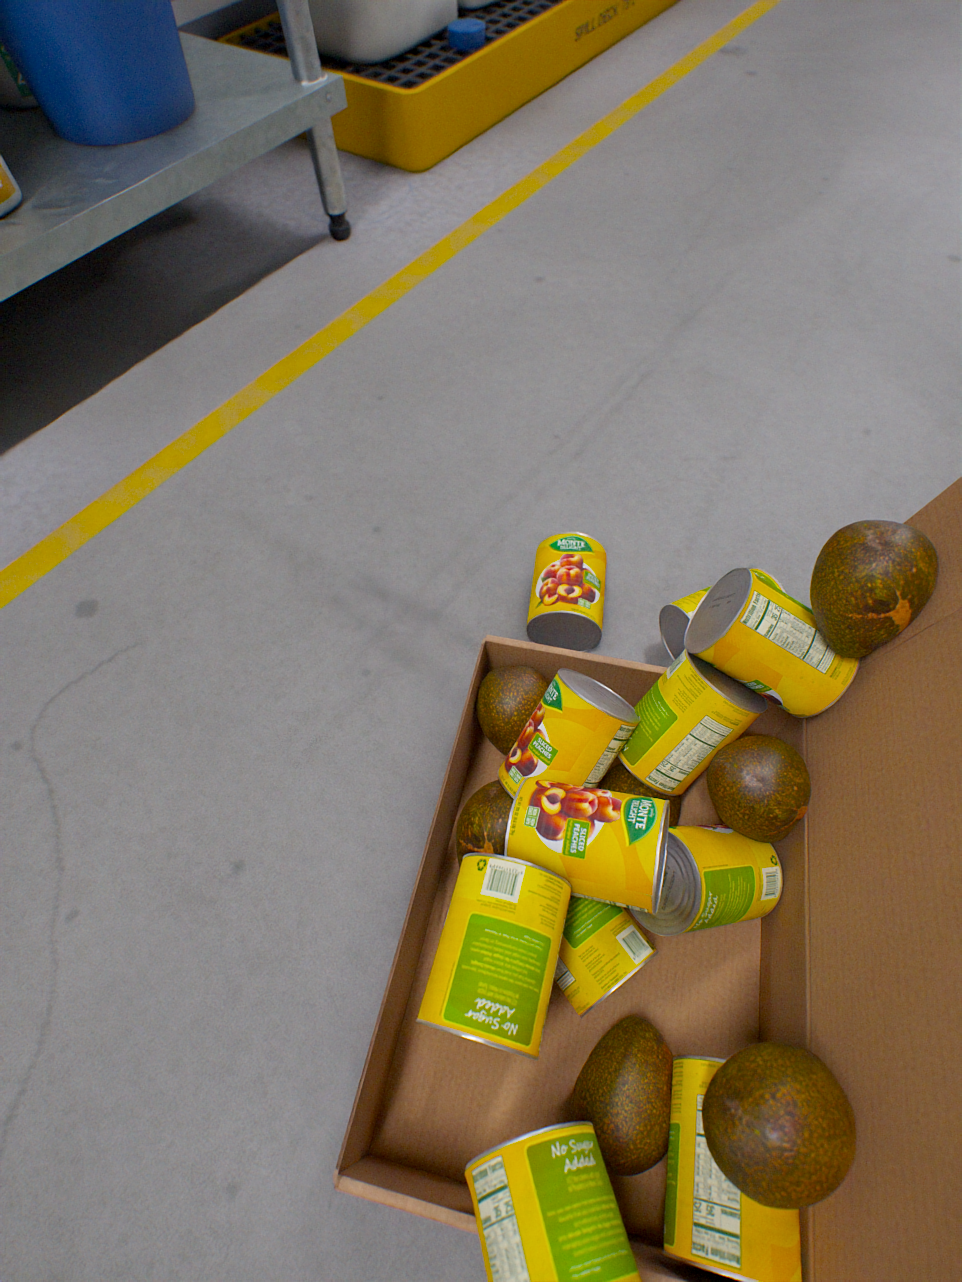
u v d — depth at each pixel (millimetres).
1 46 887
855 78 1428
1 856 613
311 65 948
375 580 766
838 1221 365
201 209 1228
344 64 1257
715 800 501
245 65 1008
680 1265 406
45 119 930
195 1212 475
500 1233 338
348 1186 398
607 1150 432
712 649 491
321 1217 471
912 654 449
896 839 412
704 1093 415
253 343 1009
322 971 554
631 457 855
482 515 812
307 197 1238
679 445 864
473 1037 372
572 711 510
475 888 420
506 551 781
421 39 1272
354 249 1138
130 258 1147
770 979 514
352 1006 540
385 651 715
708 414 893
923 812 398
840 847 457
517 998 386
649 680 588
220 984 552
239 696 692
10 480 872
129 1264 462
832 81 1424
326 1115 502
